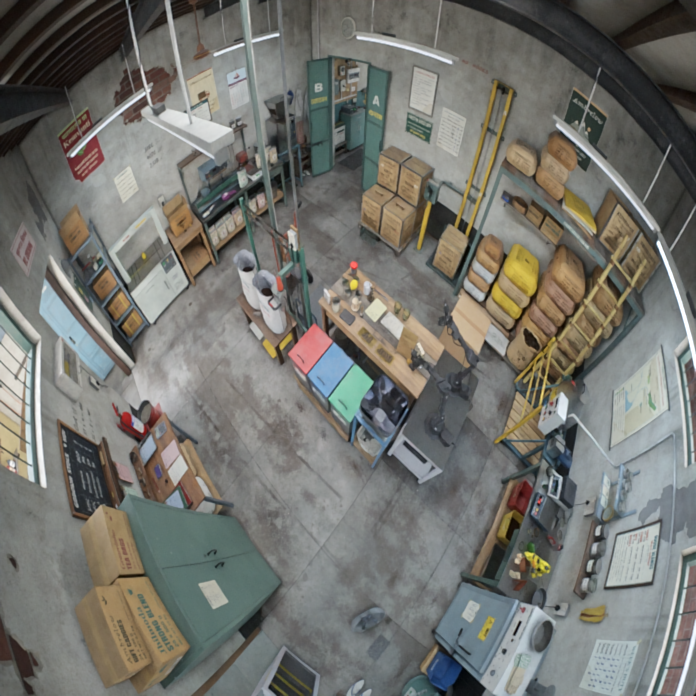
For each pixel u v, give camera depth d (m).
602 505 1.171
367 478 2.640
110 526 0.688
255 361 3.212
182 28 1.815
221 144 0.484
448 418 2.172
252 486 2.540
